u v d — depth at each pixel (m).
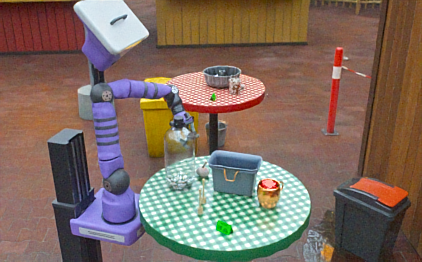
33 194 3.834
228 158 1.932
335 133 4.841
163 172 2.062
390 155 3.454
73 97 5.966
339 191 3.008
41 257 3.106
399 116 3.290
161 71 6.955
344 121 5.148
